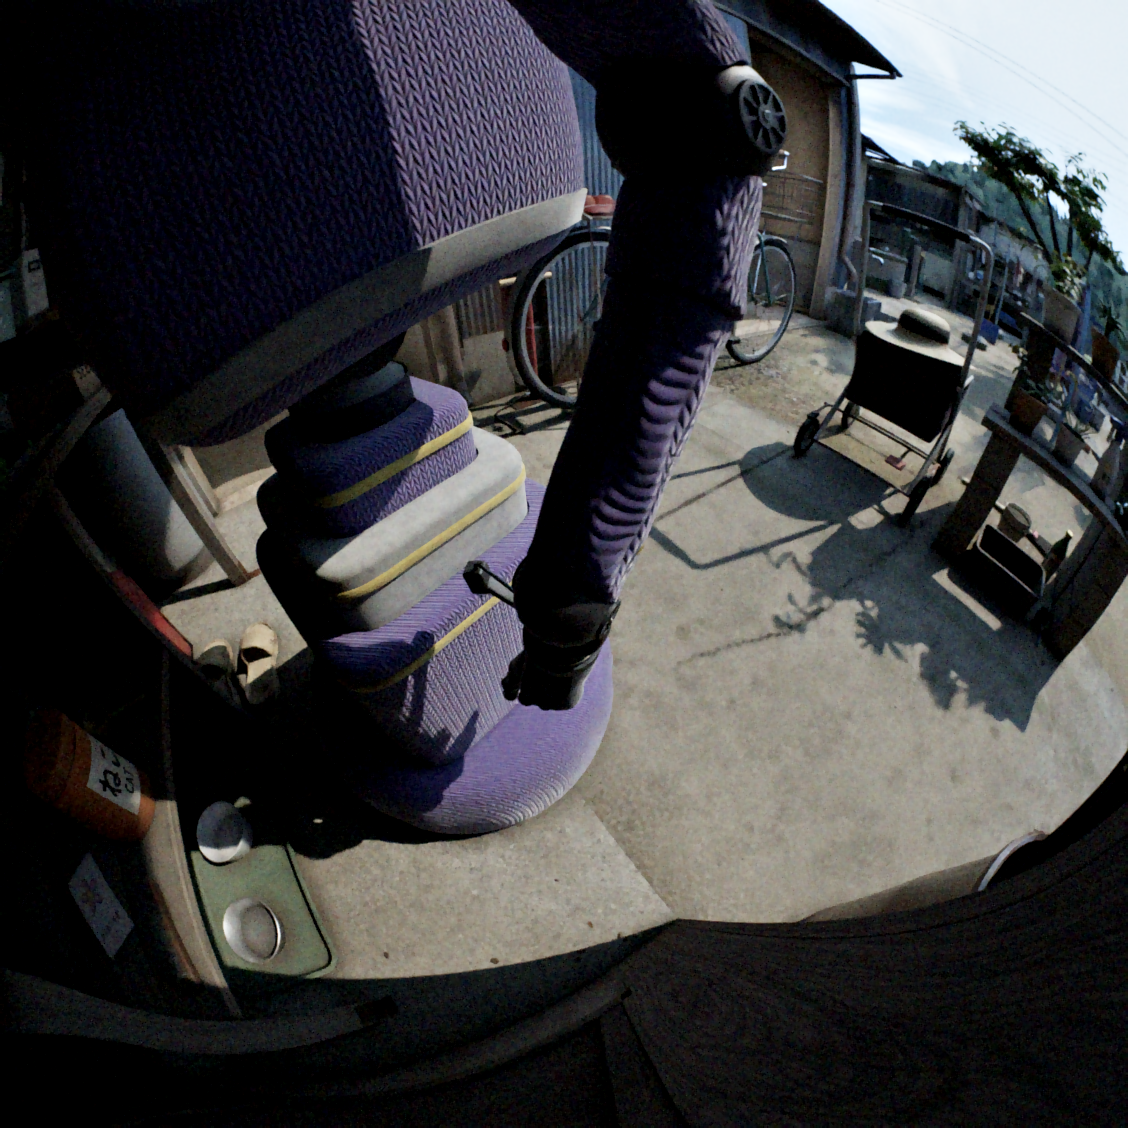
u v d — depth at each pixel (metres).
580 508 0.229
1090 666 0.627
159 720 0.439
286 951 0.468
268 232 0.128
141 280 0.099
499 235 0.216
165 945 0.210
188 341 0.130
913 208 5.197
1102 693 0.545
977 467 0.823
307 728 0.787
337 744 0.592
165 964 0.195
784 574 1.009
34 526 0.307
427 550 0.401
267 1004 0.381
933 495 1.211
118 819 0.285
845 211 2.146
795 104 1.867
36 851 0.205
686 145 0.125
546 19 0.083
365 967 0.473
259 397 0.175
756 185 0.139
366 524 0.381
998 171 1.365
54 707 0.260
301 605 0.427
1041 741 0.562
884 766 0.646
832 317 2.539
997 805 0.512
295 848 0.612
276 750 0.749
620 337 0.191
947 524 0.968
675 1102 0.078
